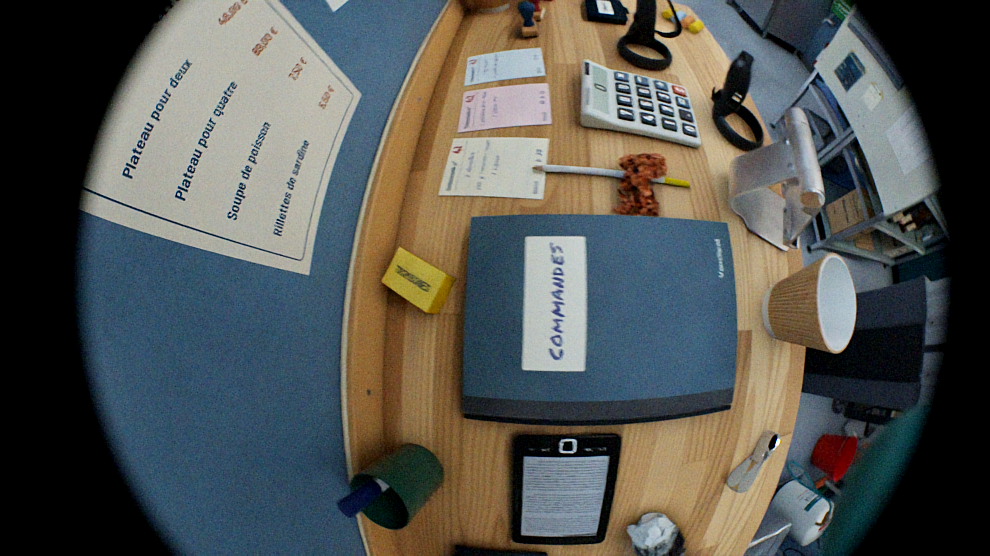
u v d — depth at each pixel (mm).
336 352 241
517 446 257
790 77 1050
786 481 605
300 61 135
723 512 197
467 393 261
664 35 292
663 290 250
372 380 277
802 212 170
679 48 326
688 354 234
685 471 226
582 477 242
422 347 300
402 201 334
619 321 252
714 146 287
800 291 168
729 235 245
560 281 267
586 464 244
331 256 235
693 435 235
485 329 270
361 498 161
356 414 241
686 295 245
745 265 257
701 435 232
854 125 340
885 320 173
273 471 128
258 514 91
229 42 58
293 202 177
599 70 303
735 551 166
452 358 293
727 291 237
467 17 415
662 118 283
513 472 252
